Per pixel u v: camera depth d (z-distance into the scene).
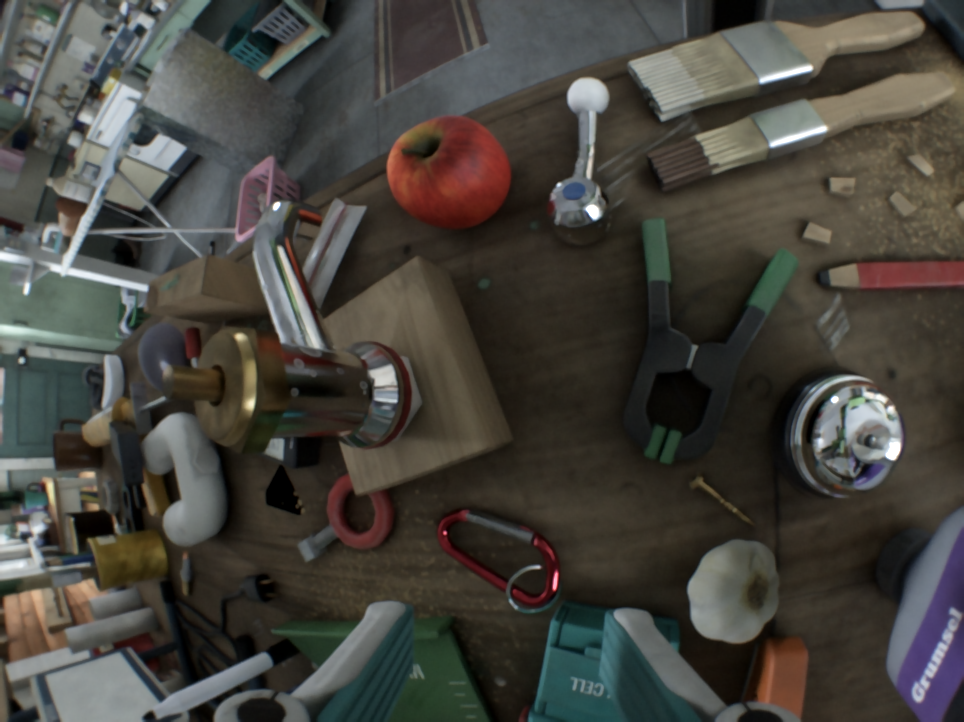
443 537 0.210
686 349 0.160
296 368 0.127
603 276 0.197
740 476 0.159
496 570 0.203
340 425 0.151
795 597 0.137
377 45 1.659
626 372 0.188
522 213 0.220
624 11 1.127
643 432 0.164
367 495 0.244
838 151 0.147
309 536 0.264
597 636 0.153
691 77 0.171
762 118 0.152
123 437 0.298
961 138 0.109
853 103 0.131
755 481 0.156
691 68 0.170
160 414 0.398
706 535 0.162
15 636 0.401
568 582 0.186
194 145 1.507
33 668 0.313
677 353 0.162
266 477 0.290
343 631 0.221
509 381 0.213
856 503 0.132
